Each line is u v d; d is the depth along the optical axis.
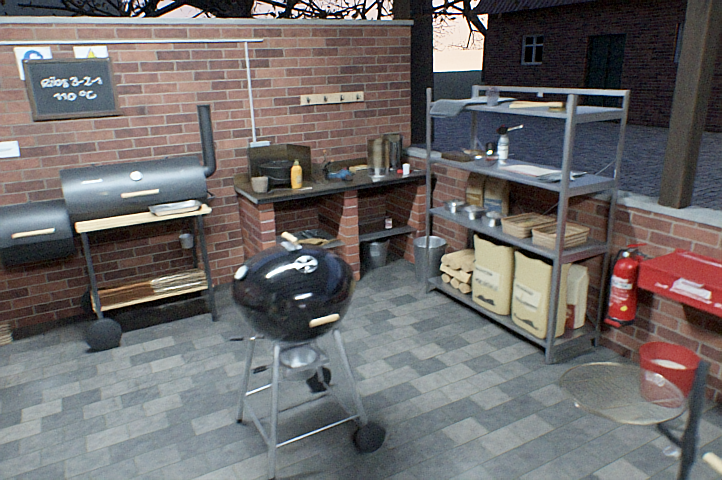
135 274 4.321
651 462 2.497
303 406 2.984
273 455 2.433
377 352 3.514
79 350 3.656
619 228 3.242
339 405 2.983
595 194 3.337
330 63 4.643
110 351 3.630
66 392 3.183
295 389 3.142
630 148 10.882
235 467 2.547
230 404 3.022
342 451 2.630
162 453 2.655
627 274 3.072
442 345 3.575
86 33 3.732
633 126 13.993
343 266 2.460
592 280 3.485
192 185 3.737
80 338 3.819
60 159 3.856
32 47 3.606
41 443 2.753
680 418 2.791
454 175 4.547
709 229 2.778
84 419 2.932
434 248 4.446
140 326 3.969
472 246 4.470
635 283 3.086
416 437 2.711
